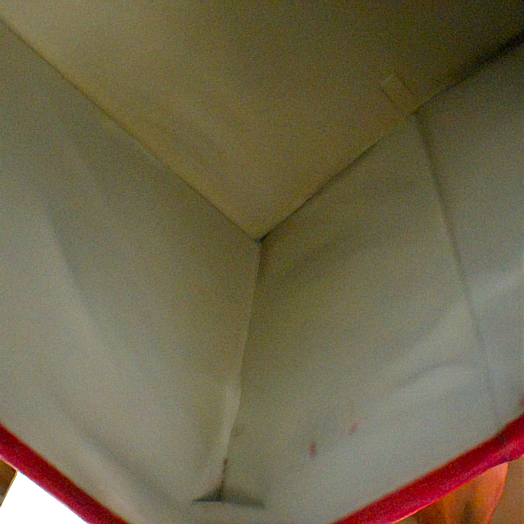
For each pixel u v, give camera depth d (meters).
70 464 0.248
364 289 0.341
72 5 0.396
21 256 0.293
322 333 0.340
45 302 0.290
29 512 0.374
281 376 0.337
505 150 0.338
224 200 0.467
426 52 0.432
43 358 0.270
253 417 0.326
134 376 0.304
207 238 0.432
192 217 0.435
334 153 0.463
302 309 0.372
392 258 0.342
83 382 0.279
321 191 0.460
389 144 0.439
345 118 0.452
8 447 0.231
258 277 0.447
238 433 0.326
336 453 0.265
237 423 0.333
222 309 0.396
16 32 0.400
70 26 0.402
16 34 0.400
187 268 0.392
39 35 0.403
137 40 0.410
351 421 0.273
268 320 0.391
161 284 0.364
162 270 0.373
